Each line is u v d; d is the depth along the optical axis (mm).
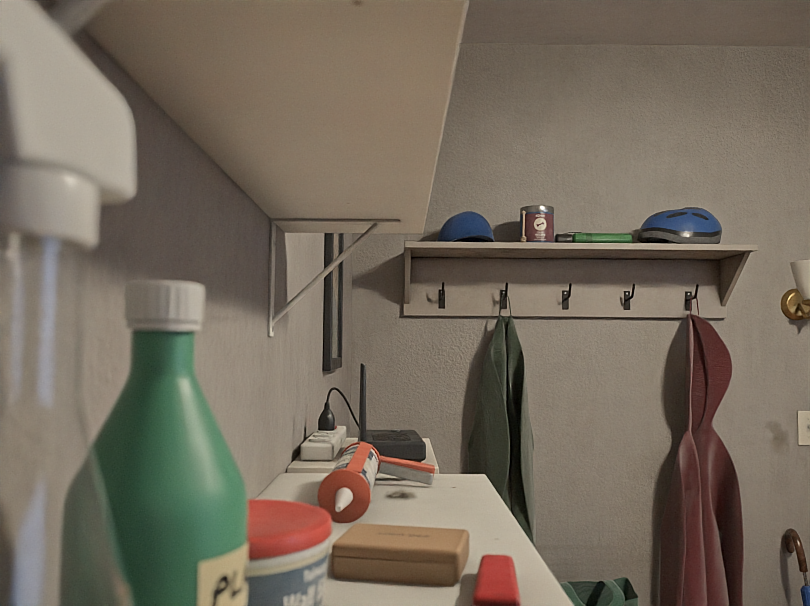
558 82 2458
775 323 2410
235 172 667
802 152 2449
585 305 2389
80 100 182
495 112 2450
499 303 2387
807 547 2364
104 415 402
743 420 2389
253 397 809
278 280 967
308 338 1286
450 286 2389
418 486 899
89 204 180
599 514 2366
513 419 2276
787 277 2421
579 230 2426
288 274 1053
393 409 2383
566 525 2363
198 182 584
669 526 2276
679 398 2392
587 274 2395
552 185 2435
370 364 2392
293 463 1071
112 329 412
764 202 2437
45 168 168
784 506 2372
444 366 2393
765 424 2389
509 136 2445
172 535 265
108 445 277
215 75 430
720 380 2289
